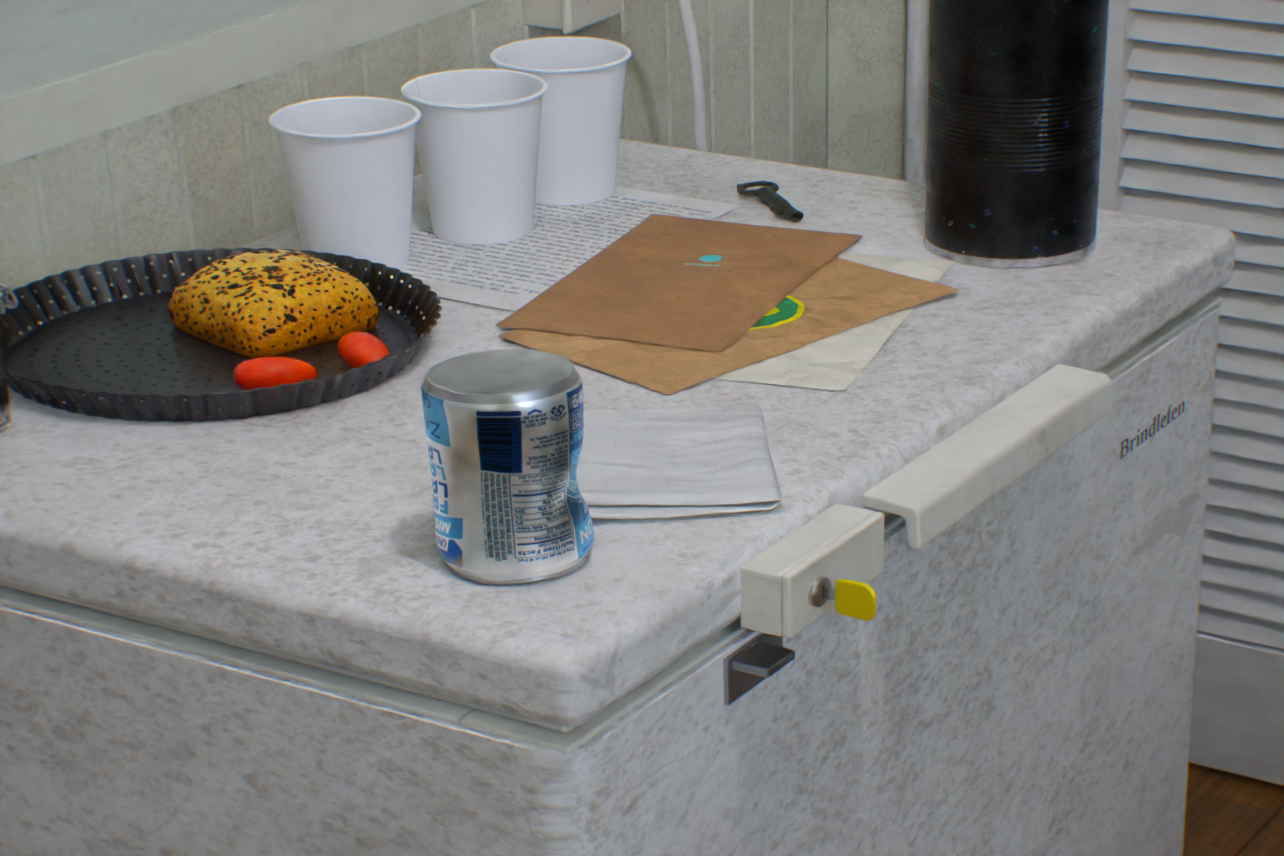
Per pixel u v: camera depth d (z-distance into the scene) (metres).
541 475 1.324
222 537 1.408
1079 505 1.729
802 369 1.602
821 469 1.473
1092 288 1.720
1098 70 1.721
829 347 1.632
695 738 1.397
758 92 2.460
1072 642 1.774
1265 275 2.437
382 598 1.341
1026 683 1.728
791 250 1.783
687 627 1.354
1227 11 2.346
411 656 1.327
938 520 1.480
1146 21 2.393
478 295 1.726
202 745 1.429
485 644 1.304
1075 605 1.763
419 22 2.043
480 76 1.832
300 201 1.742
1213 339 1.845
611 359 1.618
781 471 1.471
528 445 1.316
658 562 1.372
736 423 1.514
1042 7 1.678
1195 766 2.693
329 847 1.414
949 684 1.634
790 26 2.479
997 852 1.755
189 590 1.385
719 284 1.727
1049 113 1.711
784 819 1.500
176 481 1.474
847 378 1.586
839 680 1.514
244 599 1.368
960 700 1.653
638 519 1.419
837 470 1.472
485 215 1.802
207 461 1.498
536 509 1.330
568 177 1.873
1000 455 1.528
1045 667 1.747
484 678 1.309
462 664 1.312
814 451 1.495
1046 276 1.742
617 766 1.340
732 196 1.902
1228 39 2.358
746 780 1.453
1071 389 1.606
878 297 1.702
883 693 1.564
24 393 1.580
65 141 1.778
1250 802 2.631
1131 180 2.455
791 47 2.488
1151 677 1.904
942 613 1.602
